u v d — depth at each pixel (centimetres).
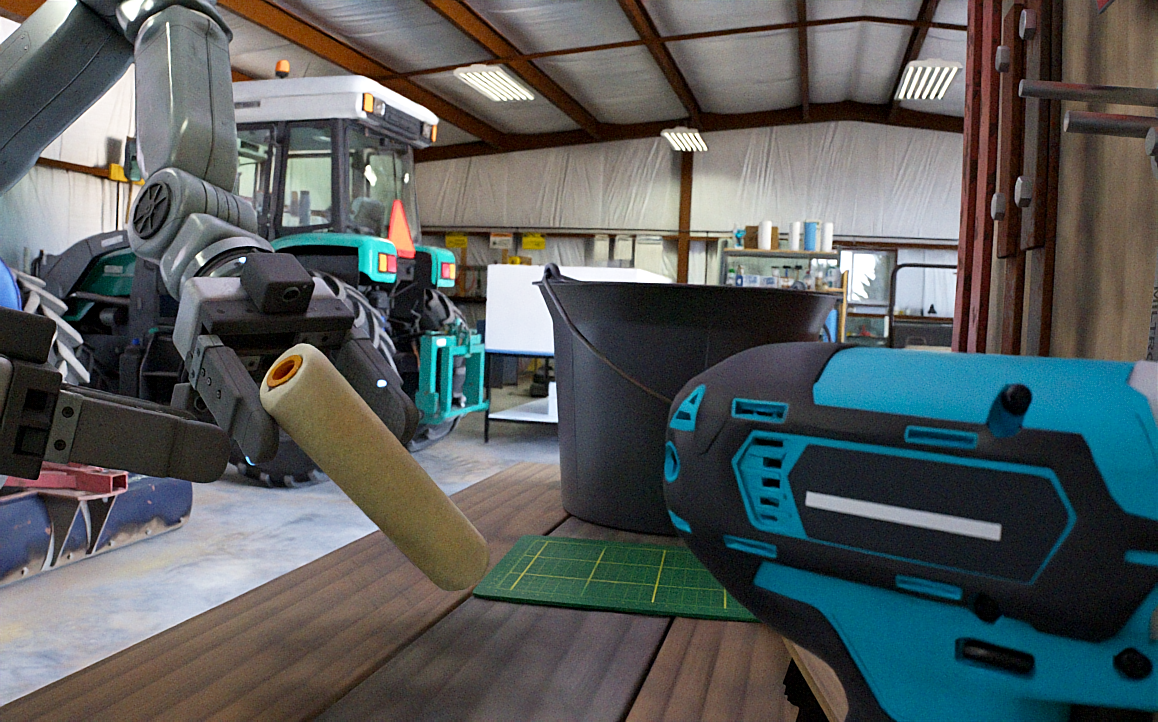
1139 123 37.2
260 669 47.9
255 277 52.4
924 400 15.9
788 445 17.5
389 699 45.4
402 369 585.2
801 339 83.0
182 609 306.2
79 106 76.5
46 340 39.7
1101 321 56.0
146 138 63.1
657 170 1347.9
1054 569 13.9
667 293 77.7
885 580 16.0
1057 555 13.8
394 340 570.9
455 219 1439.4
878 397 16.5
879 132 1258.0
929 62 751.4
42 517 324.1
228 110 66.4
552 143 1368.3
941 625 15.7
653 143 1347.5
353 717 43.0
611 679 49.3
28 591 311.0
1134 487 13.0
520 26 880.3
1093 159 58.8
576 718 44.2
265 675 47.2
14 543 309.7
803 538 17.2
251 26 818.9
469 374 594.9
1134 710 14.5
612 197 1368.8
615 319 81.0
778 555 17.6
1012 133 66.9
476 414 913.0
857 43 987.1
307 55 920.7
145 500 380.5
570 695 47.0
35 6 701.0
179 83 63.1
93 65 74.5
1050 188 58.4
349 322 56.3
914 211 1250.8
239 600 58.9
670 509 20.0
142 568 349.2
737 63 1038.3
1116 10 54.0
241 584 338.5
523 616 59.2
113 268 591.4
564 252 1393.3
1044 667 14.4
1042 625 14.2
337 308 56.2
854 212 1274.1
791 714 45.0
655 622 59.0
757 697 47.1
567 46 948.0
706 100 1229.1
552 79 1093.1
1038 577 14.1
